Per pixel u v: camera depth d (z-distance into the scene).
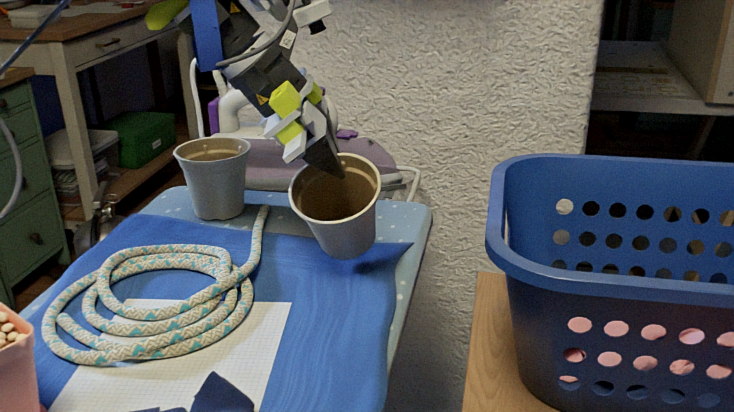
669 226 0.885
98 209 1.927
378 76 0.997
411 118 1.014
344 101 1.024
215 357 0.596
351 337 0.619
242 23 0.626
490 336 0.870
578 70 0.936
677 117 3.733
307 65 1.012
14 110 2.221
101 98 3.632
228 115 0.960
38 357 0.599
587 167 0.887
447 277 1.116
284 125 0.618
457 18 0.940
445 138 1.016
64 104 2.368
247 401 0.517
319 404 0.539
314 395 0.549
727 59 1.694
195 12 0.599
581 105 0.955
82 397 0.551
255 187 0.955
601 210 0.897
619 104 1.813
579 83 0.943
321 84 1.020
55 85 3.255
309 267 0.736
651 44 2.394
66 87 2.338
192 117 3.307
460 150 1.020
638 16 3.984
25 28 2.307
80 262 0.752
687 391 0.683
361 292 0.688
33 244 2.358
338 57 0.998
